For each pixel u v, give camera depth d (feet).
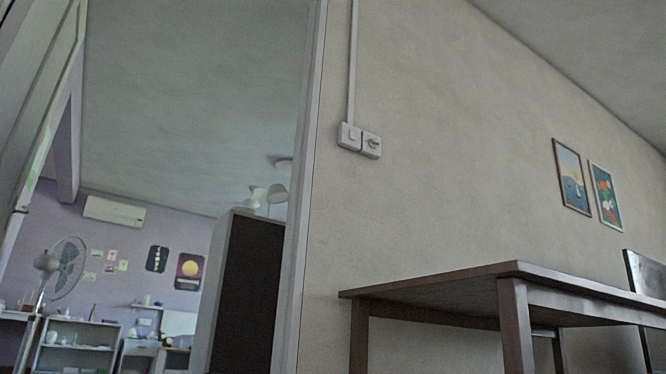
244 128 12.567
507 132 6.855
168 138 13.461
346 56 5.069
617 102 10.116
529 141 7.230
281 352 3.544
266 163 14.836
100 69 10.162
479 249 5.422
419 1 6.524
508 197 6.240
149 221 19.501
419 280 2.952
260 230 8.945
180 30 8.748
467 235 5.364
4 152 4.101
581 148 8.560
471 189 5.734
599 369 6.303
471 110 6.394
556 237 6.743
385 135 5.032
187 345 14.664
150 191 18.324
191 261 20.071
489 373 4.811
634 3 7.288
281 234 9.214
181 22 8.524
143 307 18.211
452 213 5.322
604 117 10.093
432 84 5.982
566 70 9.162
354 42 5.162
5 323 15.199
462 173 5.726
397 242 4.594
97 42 9.218
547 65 8.892
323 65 4.783
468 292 3.101
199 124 12.491
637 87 9.508
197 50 9.331
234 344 7.872
